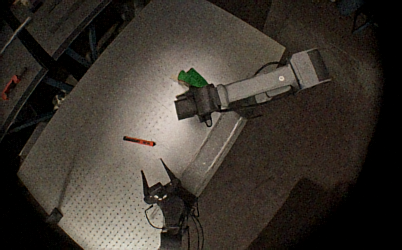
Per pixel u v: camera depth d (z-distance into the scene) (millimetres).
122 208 625
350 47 1694
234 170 1341
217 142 710
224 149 682
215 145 706
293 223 1182
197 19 887
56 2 747
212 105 368
